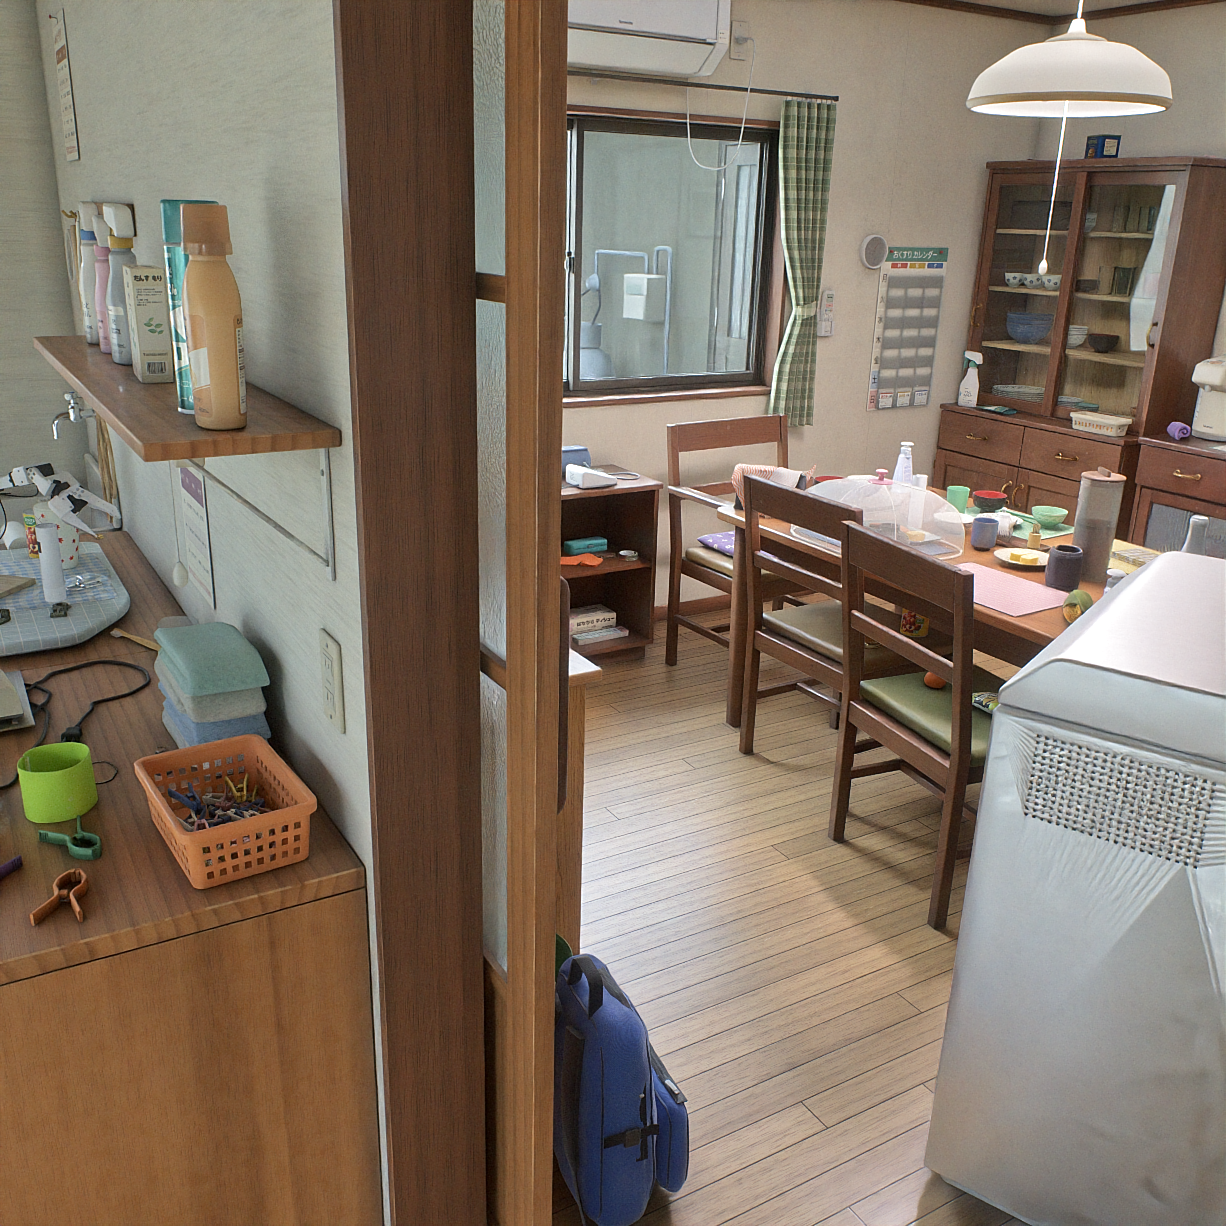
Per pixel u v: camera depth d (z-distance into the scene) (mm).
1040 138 4842
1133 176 4169
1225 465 3911
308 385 1350
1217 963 1538
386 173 1129
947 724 2641
